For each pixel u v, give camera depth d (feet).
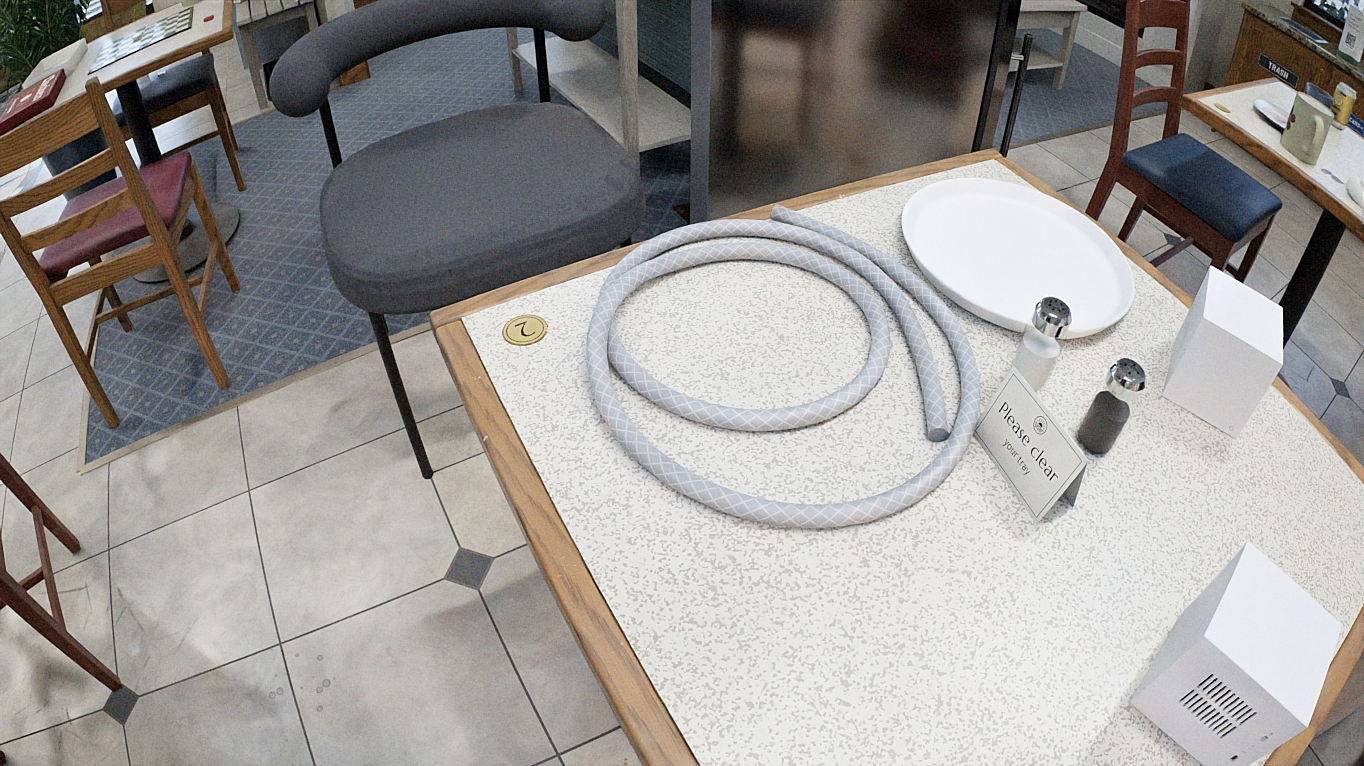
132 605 4.124
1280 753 1.176
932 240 2.477
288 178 7.937
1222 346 1.750
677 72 7.917
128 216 4.607
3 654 3.695
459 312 2.277
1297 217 7.665
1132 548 1.633
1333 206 3.122
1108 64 10.916
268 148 8.583
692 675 1.485
